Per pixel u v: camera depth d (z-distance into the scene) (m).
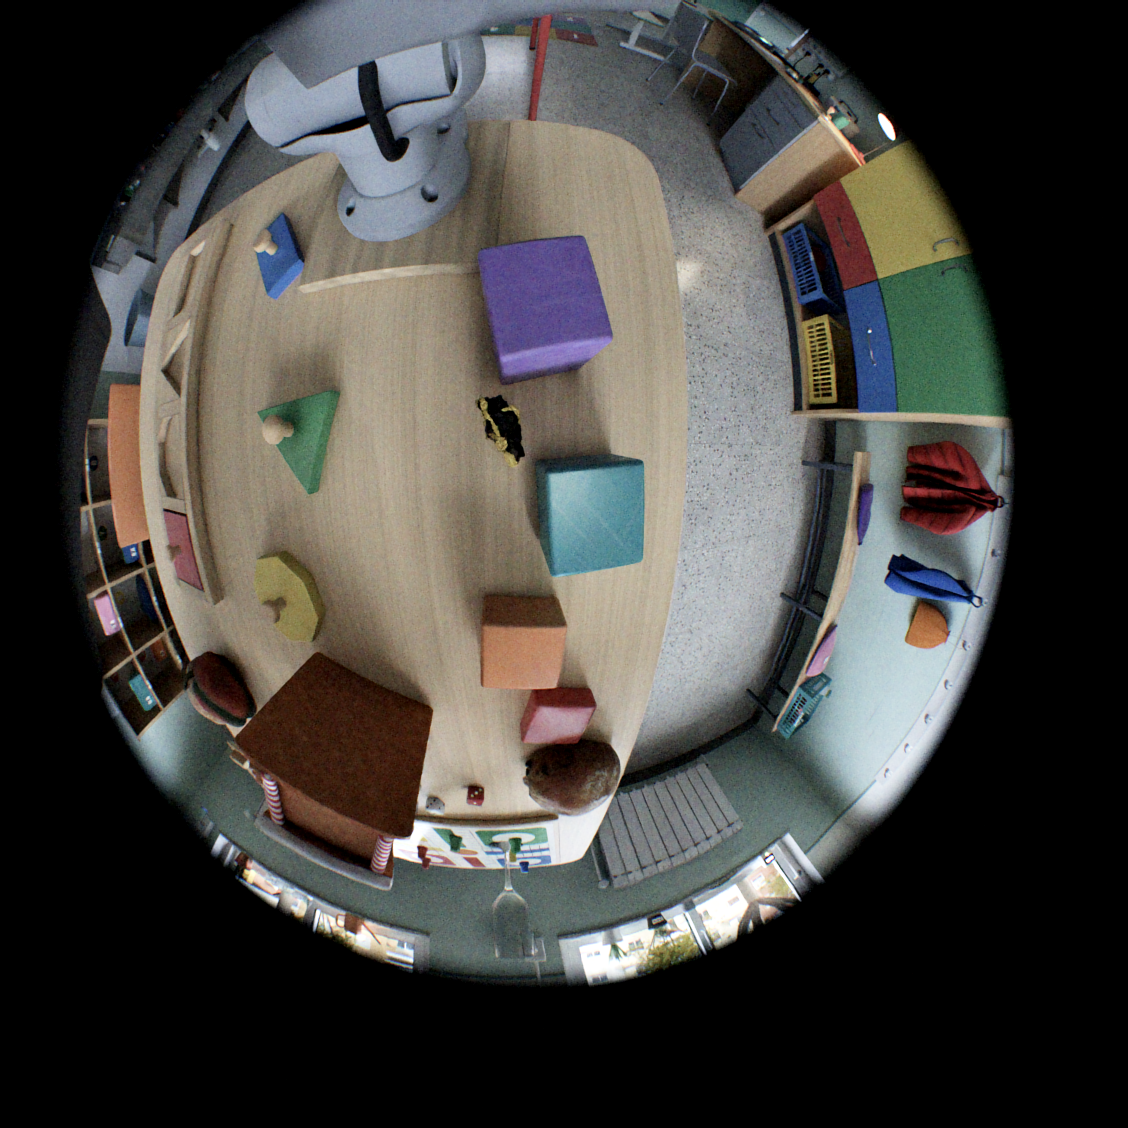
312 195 0.135
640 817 0.748
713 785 0.796
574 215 0.164
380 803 0.076
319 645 0.169
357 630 0.172
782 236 0.837
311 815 0.053
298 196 0.132
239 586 0.156
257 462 0.153
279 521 0.159
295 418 0.143
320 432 0.147
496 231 0.150
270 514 0.157
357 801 0.070
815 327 0.868
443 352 0.164
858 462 0.690
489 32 0.590
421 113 0.068
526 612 0.162
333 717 0.119
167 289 0.104
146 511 0.124
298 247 0.137
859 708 0.432
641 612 0.195
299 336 0.150
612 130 0.799
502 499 0.176
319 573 0.165
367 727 0.129
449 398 0.167
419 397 0.165
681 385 0.182
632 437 0.181
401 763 0.114
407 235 0.142
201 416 0.139
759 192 0.775
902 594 0.427
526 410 0.173
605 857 0.571
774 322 0.961
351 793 0.073
